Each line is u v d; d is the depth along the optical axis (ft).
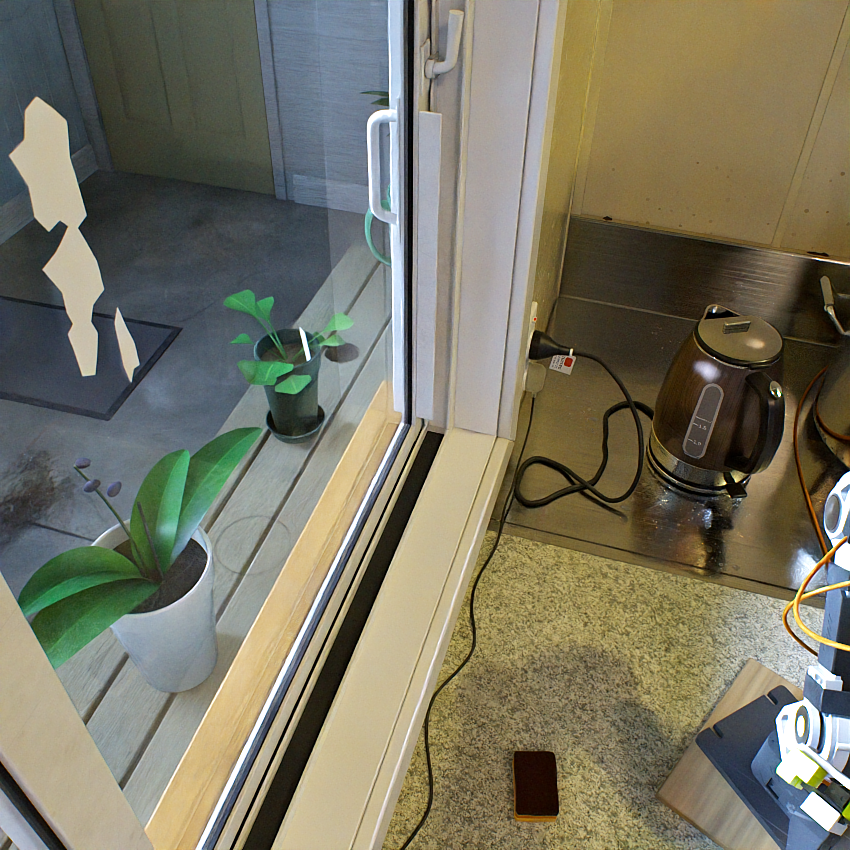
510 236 2.842
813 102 3.918
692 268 4.631
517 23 2.379
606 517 3.721
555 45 2.434
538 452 4.017
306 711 2.537
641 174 4.402
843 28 3.669
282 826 2.256
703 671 3.124
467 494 3.235
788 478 3.914
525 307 3.062
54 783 1.147
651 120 4.202
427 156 2.561
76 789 1.208
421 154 2.562
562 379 4.421
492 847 2.648
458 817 2.717
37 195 1.037
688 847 2.653
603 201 4.566
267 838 2.259
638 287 4.808
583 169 4.469
